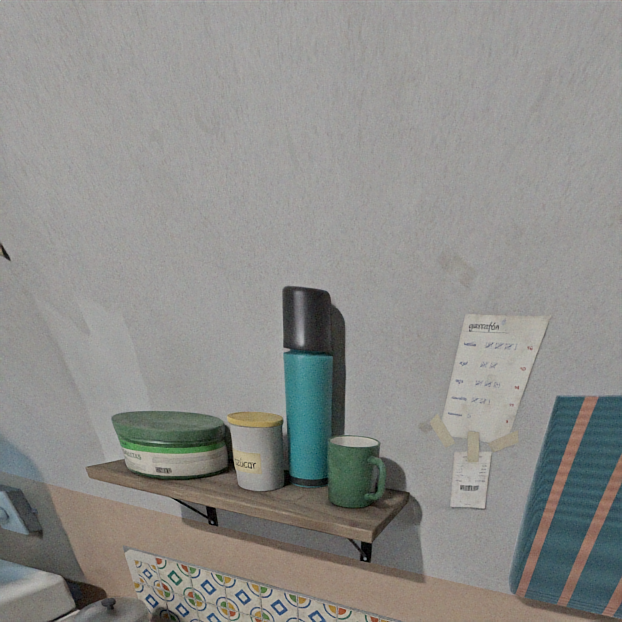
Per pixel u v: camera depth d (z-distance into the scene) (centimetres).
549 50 50.7
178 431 66.7
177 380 80.4
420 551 78.0
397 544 79.1
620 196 51.3
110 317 79.8
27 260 81.3
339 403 70.4
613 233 52.1
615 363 55.6
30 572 109.1
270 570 95.3
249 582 98.7
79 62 66.6
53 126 70.8
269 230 63.5
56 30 66.6
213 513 92.8
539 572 64.7
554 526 60.7
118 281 76.1
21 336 89.5
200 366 77.1
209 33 59.9
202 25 60.0
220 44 59.8
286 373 63.7
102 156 69.4
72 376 89.5
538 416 60.6
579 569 62.3
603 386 56.8
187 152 64.5
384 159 56.2
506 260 55.1
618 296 53.4
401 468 71.6
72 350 86.4
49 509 114.3
